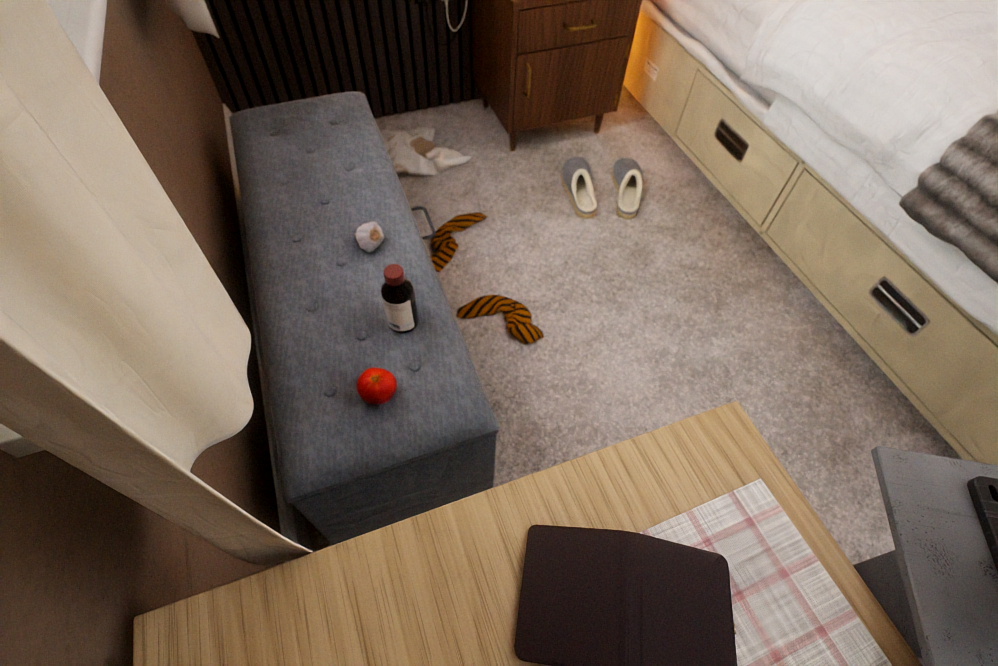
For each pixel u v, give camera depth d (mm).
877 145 1163
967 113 1052
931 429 1400
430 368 961
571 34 1700
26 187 320
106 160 420
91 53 697
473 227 1794
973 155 1014
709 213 1861
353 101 1432
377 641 448
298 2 1721
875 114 1162
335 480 865
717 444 558
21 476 403
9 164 307
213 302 580
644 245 1764
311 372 944
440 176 1942
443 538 497
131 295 411
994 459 1228
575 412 1405
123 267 396
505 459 1326
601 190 1918
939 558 461
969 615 435
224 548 471
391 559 485
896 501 488
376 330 1006
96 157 412
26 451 401
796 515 517
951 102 1065
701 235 1798
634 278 1680
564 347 1523
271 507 1036
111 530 496
